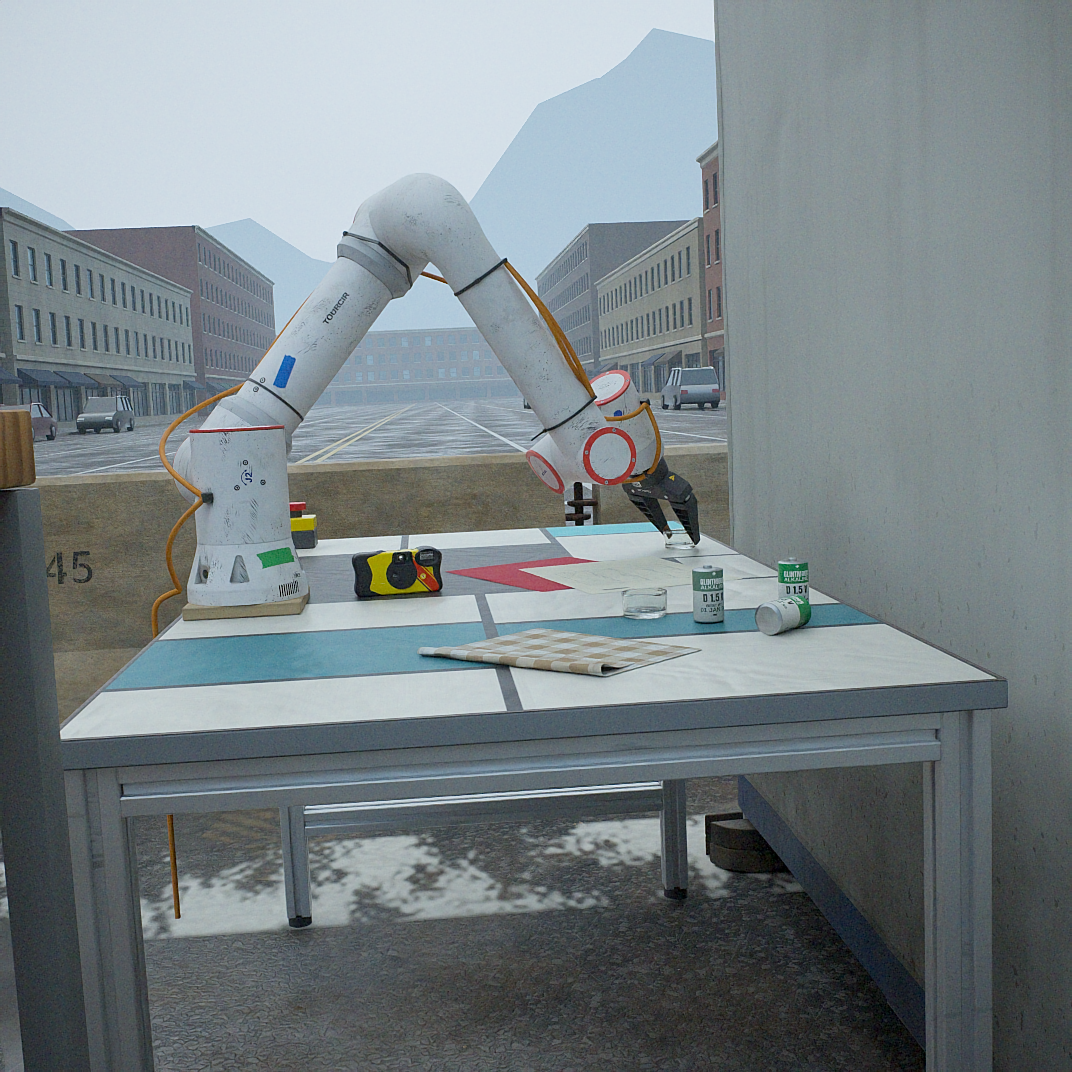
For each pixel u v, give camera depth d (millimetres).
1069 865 1277
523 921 2454
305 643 1400
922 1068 1862
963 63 1418
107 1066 1068
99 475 3630
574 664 1184
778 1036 1975
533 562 1980
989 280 1380
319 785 1060
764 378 2321
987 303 1388
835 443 1934
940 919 1124
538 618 1491
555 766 1082
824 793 2087
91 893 1053
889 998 1814
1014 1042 1412
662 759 1088
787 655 1228
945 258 1494
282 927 2474
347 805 2482
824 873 2112
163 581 3630
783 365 2195
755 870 2633
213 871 2790
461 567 1964
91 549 3614
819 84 1917
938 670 1136
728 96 2480
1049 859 1315
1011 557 1365
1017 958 1395
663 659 1230
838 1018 2022
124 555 3621
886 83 1645
